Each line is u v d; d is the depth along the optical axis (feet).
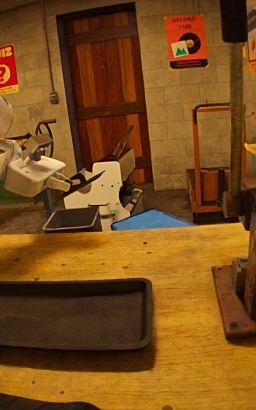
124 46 11.054
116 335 1.164
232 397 0.824
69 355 1.085
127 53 11.142
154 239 1.950
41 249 1.972
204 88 10.379
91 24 10.842
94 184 8.200
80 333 1.190
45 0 9.715
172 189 11.845
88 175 10.122
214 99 10.477
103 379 0.963
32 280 1.622
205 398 0.840
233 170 1.051
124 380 0.953
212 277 1.483
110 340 1.139
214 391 0.860
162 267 1.630
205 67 10.109
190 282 1.469
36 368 1.022
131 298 1.389
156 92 10.617
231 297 1.248
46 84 10.879
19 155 2.166
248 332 1.045
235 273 1.261
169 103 10.709
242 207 1.093
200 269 1.565
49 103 11.131
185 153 11.295
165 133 11.112
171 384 0.915
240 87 0.893
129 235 2.043
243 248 1.703
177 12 9.509
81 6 9.722
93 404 0.862
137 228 6.505
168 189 11.862
